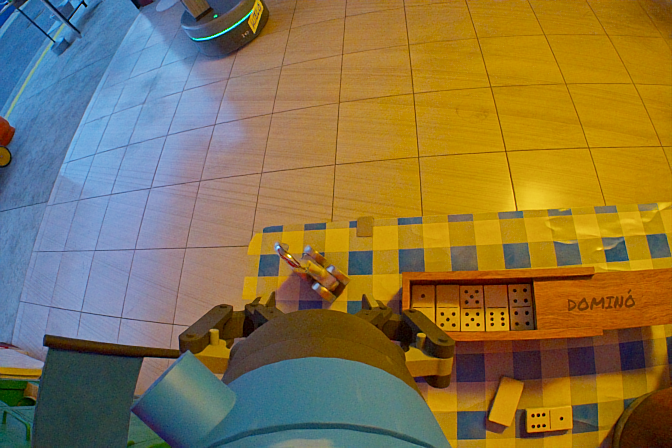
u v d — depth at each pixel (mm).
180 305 1274
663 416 186
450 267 354
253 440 50
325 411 57
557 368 289
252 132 1514
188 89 1797
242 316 191
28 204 1919
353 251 389
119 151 1769
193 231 1391
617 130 1085
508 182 1127
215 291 1257
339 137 1375
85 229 1611
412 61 1440
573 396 275
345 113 1416
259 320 173
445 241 366
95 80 2267
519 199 1095
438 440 61
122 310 1345
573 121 1145
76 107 2196
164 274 1350
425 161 1237
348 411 58
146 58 2119
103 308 1378
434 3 1570
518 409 285
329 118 1427
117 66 2229
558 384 284
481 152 1196
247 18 1647
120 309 1349
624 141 1063
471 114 1264
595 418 261
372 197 1236
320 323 106
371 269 375
